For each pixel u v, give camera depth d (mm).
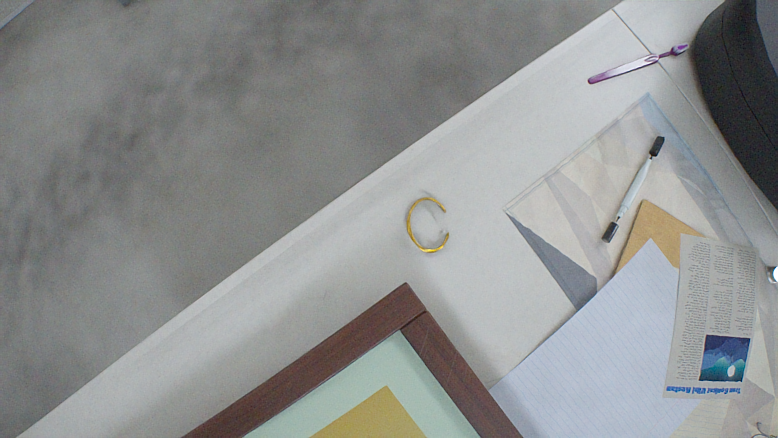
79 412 435
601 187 476
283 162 1292
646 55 507
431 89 1327
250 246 1250
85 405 437
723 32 429
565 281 459
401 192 478
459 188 478
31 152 1314
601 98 496
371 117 1313
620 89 498
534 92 497
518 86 499
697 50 487
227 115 1321
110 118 1329
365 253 467
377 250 468
